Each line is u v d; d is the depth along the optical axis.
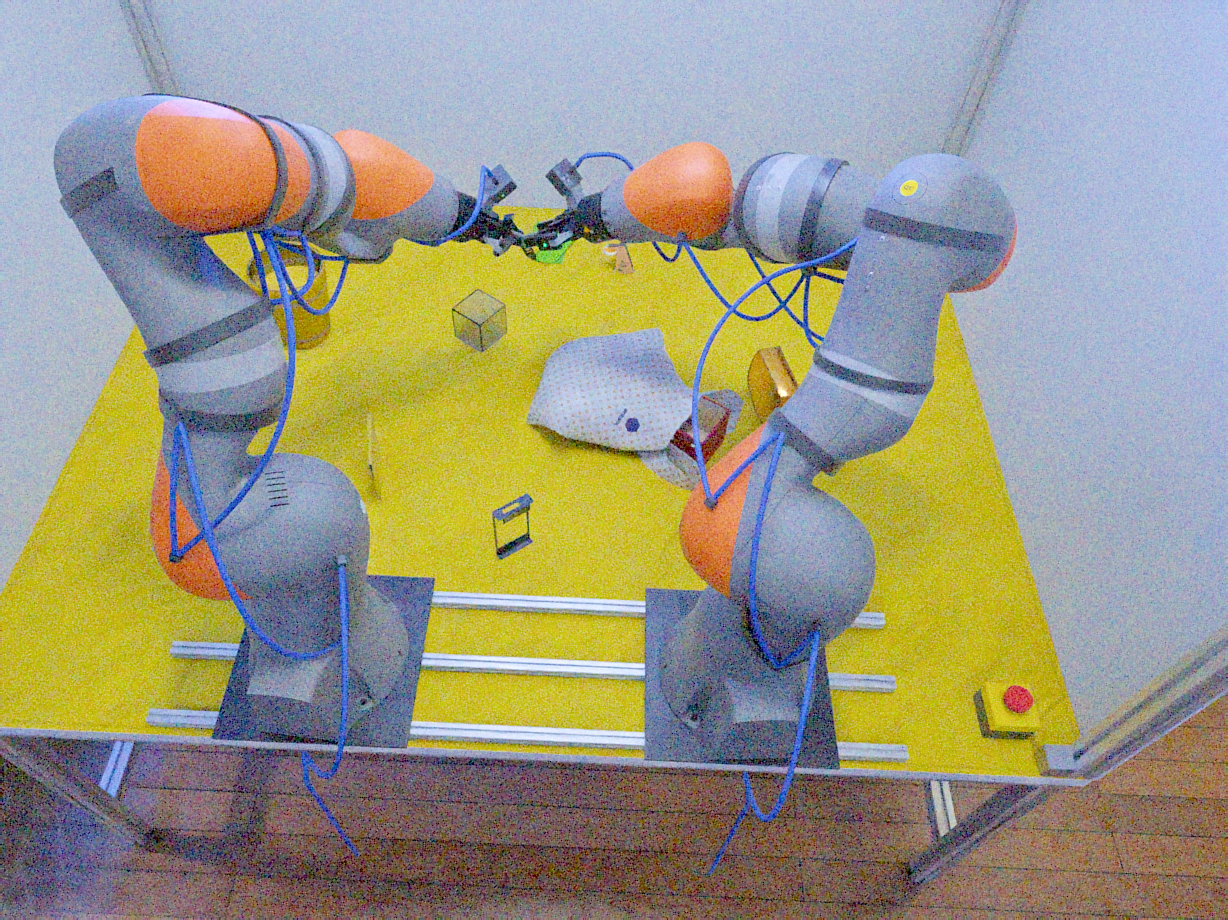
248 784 1.990
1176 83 1.209
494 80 1.858
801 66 1.809
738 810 1.987
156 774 1.998
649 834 1.951
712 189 1.208
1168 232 1.211
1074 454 1.421
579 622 1.456
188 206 0.846
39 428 1.537
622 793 2.002
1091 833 1.979
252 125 0.867
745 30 1.755
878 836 1.962
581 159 1.342
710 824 1.967
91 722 1.332
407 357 1.802
